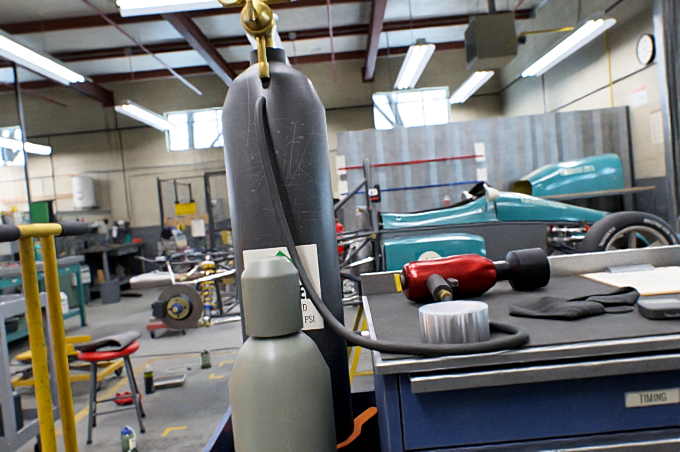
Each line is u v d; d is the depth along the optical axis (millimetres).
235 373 918
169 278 3371
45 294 2958
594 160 5887
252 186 1127
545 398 787
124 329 6555
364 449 1374
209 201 9694
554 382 786
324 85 11604
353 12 8614
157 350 5275
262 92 1121
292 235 1124
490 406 787
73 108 11639
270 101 1113
